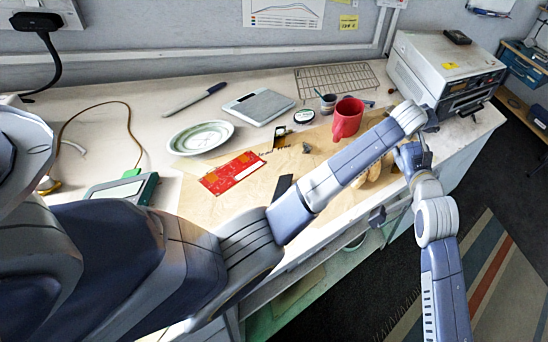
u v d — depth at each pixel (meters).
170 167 0.410
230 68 0.655
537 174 1.722
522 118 2.020
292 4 0.668
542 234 1.304
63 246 0.098
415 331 0.791
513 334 0.882
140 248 0.136
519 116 2.031
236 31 0.614
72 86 0.462
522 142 2.005
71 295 0.108
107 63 0.489
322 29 0.777
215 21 0.572
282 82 0.685
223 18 0.579
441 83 0.660
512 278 1.048
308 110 0.610
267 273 0.277
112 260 0.124
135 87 0.508
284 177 0.444
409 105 0.431
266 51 0.681
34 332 0.101
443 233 0.334
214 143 0.464
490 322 0.887
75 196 0.339
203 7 0.542
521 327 0.910
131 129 0.437
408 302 0.850
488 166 1.601
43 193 0.326
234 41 0.624
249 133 0.516
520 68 1.774
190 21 0.540
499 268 1.064
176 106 0.495
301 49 0.752
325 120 0.626
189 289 0.181
